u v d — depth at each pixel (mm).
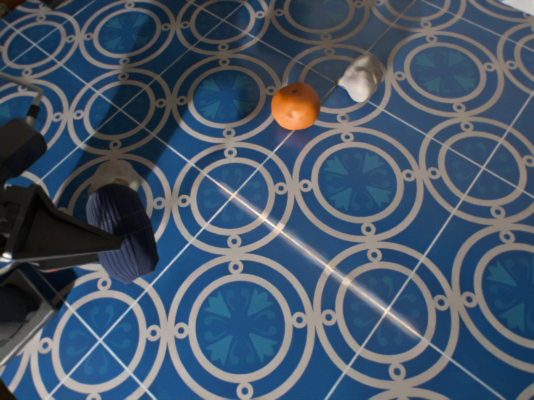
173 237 442
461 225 426
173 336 395
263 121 502
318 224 437
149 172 480
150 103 527
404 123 488
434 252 415
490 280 399
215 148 489
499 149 464
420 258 414
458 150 467
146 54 568
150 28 591
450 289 398
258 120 503
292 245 429
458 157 462
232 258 427
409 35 551
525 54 524
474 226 425
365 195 449
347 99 509
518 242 414
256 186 463
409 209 438
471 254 412
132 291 418
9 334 381
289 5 593
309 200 451
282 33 568
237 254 429
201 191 465
